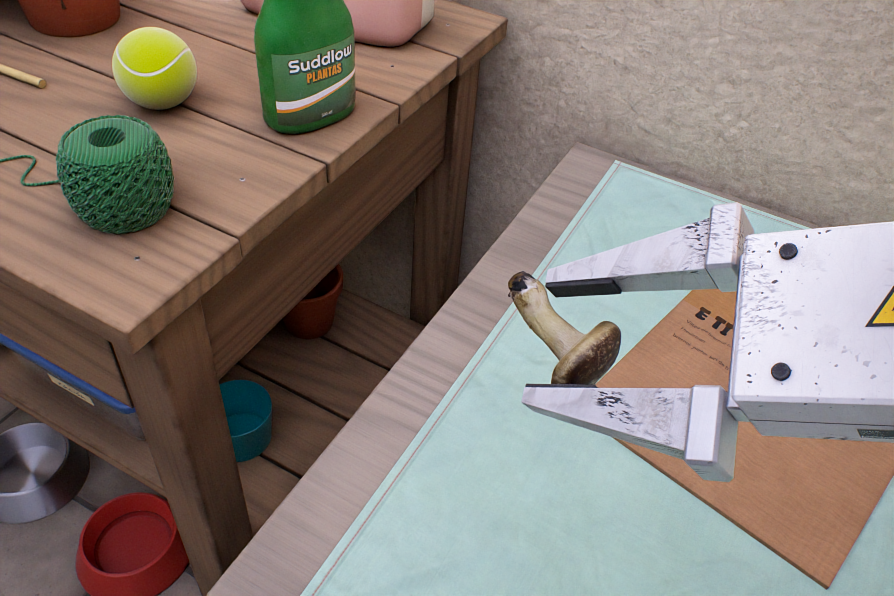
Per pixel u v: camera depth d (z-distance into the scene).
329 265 0.757
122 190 0.515
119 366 0.599
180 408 0.602
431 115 0.832
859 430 0.260
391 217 1.133
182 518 0.740
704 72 0.777
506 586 0.505
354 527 0.528
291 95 0.618
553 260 0.737
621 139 0.868
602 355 0.325
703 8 0.740
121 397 0.630
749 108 0.776
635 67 0.809
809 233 0.274
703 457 0.267
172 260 0.531
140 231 0.550
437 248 1.007
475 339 0.659
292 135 0.647
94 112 0.653
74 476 1.381
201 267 0.528
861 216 0.785
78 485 1.389
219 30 0.770
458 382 0.624
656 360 0.648
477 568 0.512
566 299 0.700
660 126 0.835
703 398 0.277
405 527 0.530
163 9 0.794
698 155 0.834
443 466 0.567
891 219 0.772
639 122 0.845
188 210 0.570
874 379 0.240
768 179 0.811
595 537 0.534
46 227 0.546
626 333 0.674
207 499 0.697
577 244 0.756
